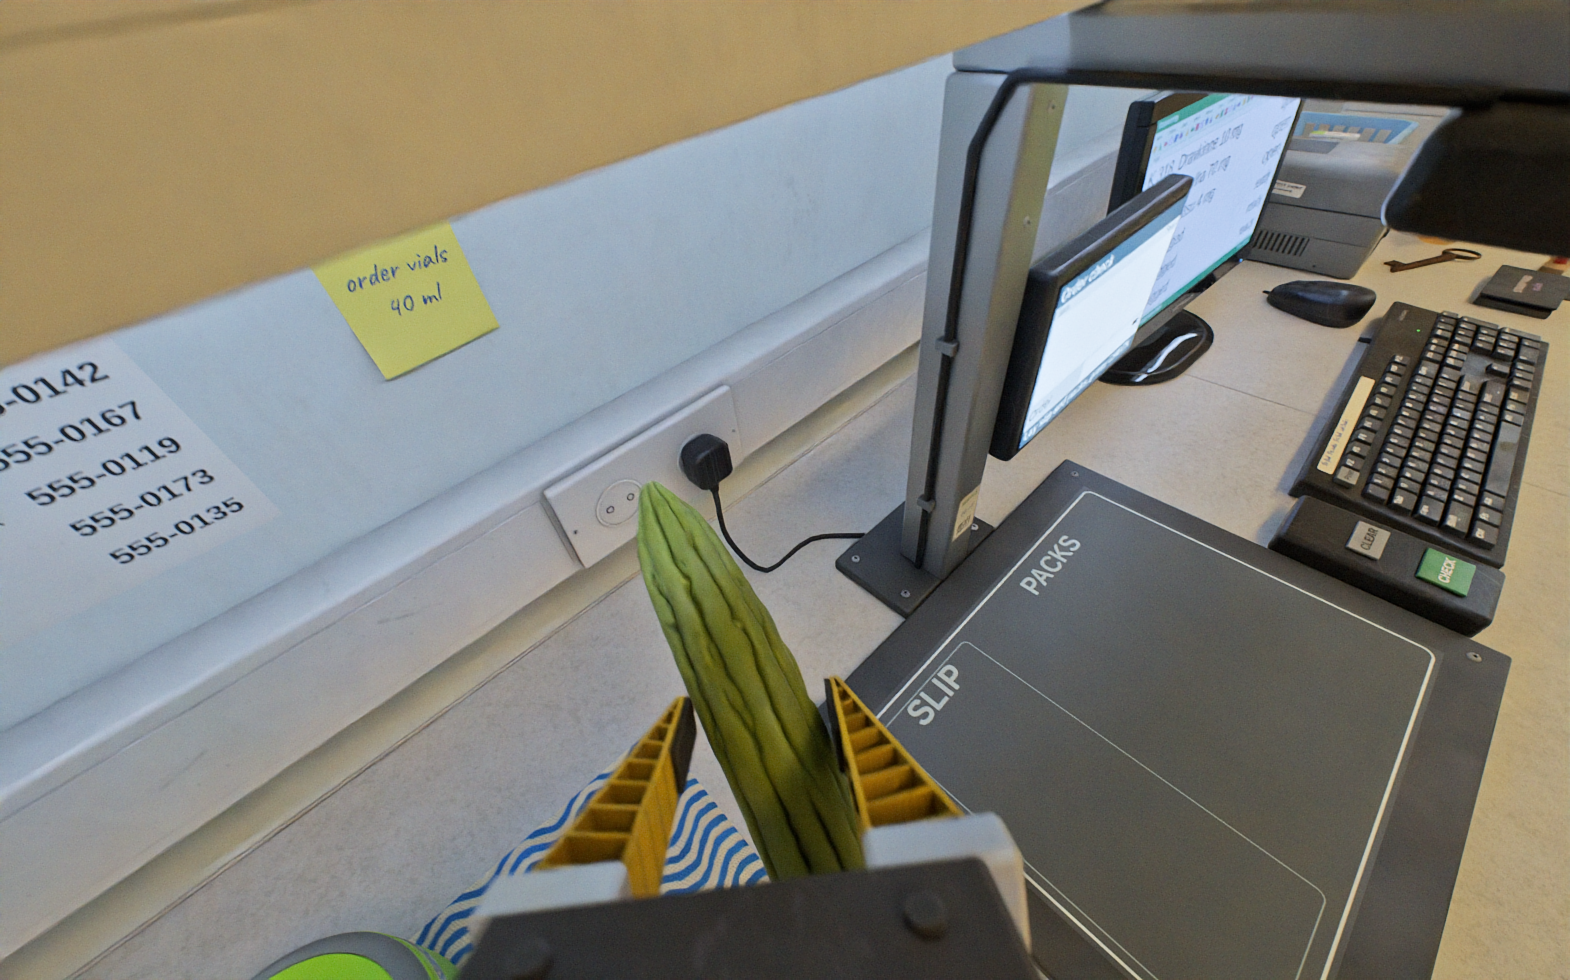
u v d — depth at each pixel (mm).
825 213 536
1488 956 328
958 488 450
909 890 89
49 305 86
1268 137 674
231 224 95
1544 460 577
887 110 528
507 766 464
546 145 121
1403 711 413
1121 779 401
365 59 96
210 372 294
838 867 158
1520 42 170
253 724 345
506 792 449
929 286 367
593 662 524
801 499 645
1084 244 381
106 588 306
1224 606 486
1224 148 608
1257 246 903
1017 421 436
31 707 308
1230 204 688
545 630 543
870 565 552
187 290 95
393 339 340
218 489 319
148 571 315
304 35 90
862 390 723
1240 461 618
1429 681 426
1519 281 775
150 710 306
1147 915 347
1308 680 436
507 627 509
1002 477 637
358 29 94
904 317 621
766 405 532
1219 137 589
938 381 396
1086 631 483
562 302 404
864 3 158
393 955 314
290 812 447
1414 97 183
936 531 499
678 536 207
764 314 544
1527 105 173
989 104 283
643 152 135
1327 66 199
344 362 332
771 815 165
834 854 160
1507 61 173
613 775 151
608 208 395
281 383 316
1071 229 805
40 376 256
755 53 143
